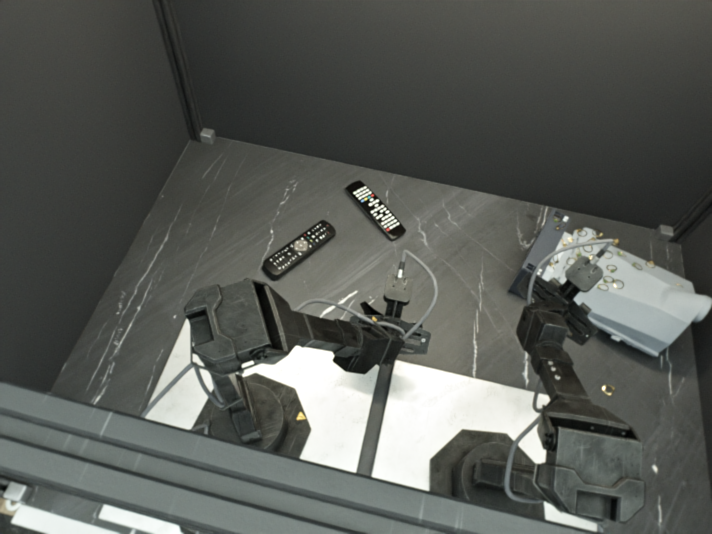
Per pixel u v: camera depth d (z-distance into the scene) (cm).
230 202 127.2
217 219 124.3
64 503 90.1
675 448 101.1
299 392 101.3
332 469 18.7
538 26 94.7
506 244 125.1
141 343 106.7
